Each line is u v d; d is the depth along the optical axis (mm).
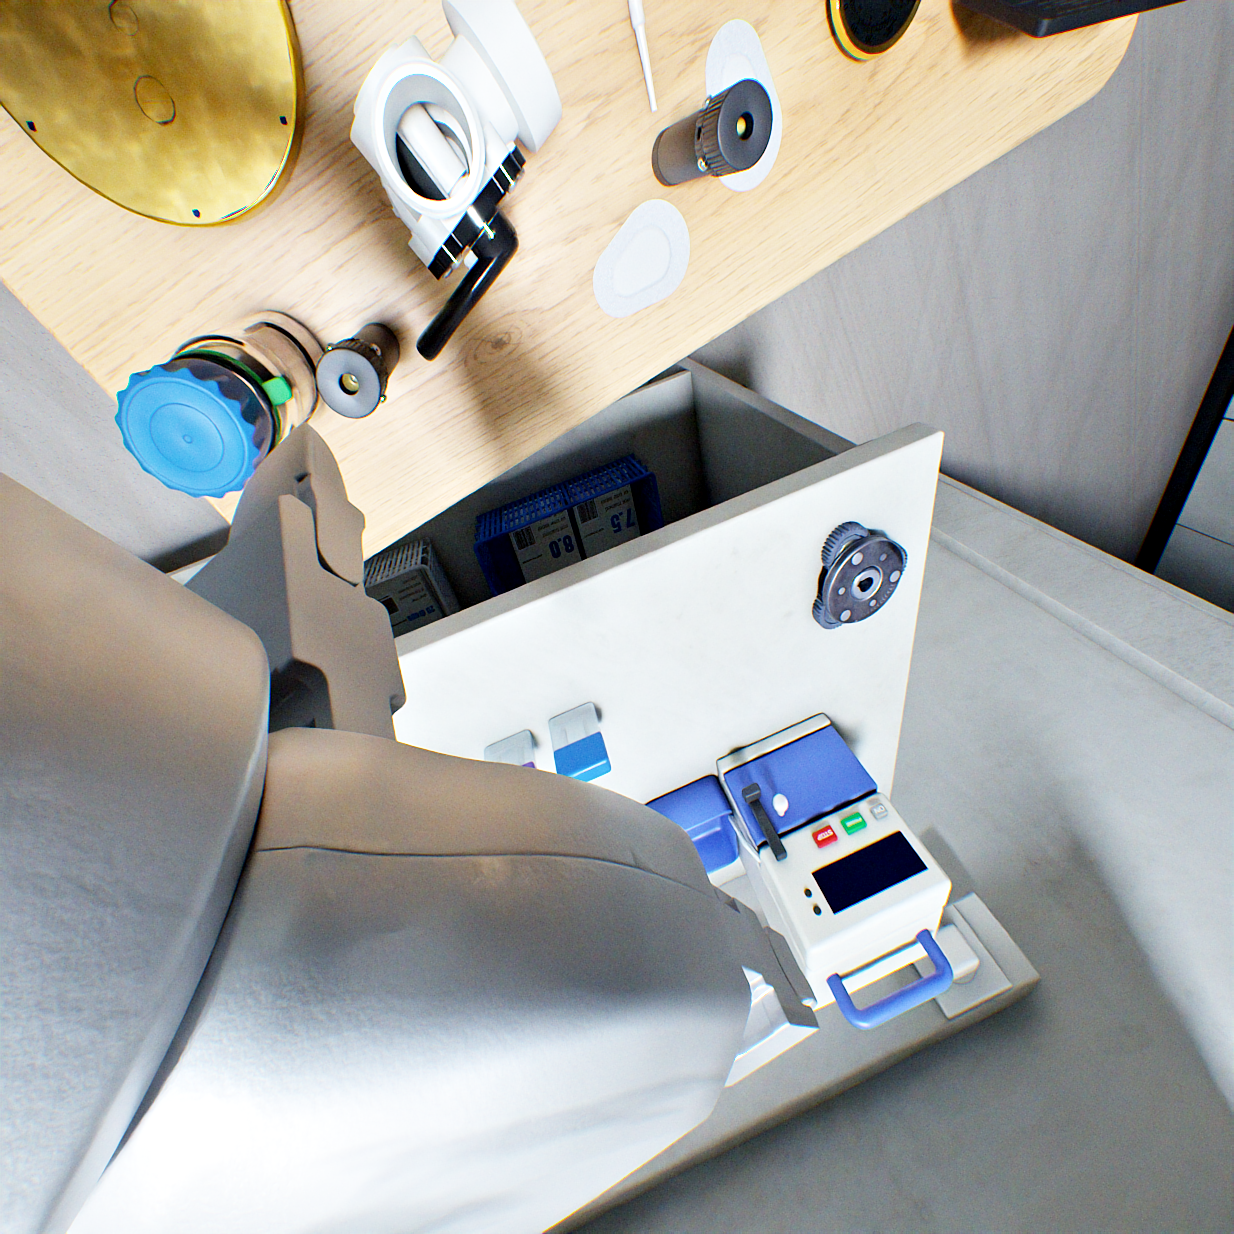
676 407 976
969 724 830
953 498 1225
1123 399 1712
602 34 300
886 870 462
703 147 262
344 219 309
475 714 466
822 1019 569
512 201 327
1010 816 715
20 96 242
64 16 234
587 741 458
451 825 53
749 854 562
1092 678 832
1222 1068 501
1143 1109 495
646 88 318
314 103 282
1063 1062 532
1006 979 546
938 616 1012
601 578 431
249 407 232
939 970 452
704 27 311
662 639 482
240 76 257
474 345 361
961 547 1104
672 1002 57
